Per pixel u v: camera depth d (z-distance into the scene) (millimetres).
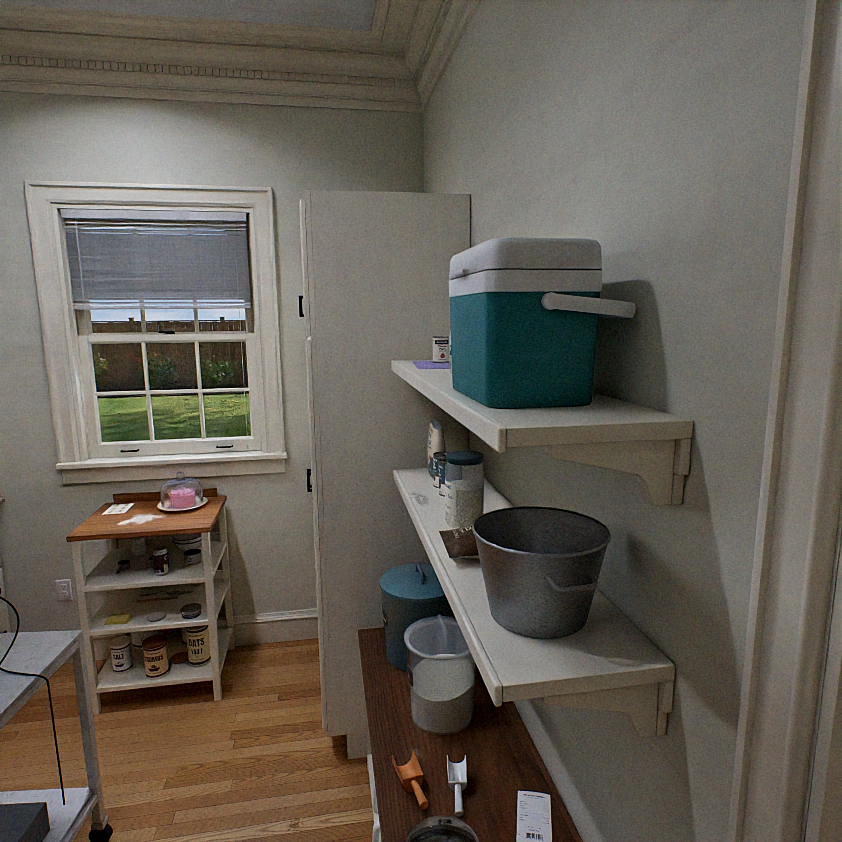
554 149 1338
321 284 2041
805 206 636
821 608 648
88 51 2567
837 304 603
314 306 2049
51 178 2685
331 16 2430
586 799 1303
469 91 2043
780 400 675
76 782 2271
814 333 635
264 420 3038
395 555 2260
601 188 1125
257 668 2997
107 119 2684
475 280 1011
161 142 2738
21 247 2712
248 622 3185
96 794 1962
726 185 782
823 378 626
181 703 2731
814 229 631
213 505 2888
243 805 2158
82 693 1896
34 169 2668
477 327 1022
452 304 1204
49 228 2706
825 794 663
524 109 1518
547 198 1390
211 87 2717
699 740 887
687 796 924
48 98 2630
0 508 2889
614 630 1042
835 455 620
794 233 644
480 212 1965
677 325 902
